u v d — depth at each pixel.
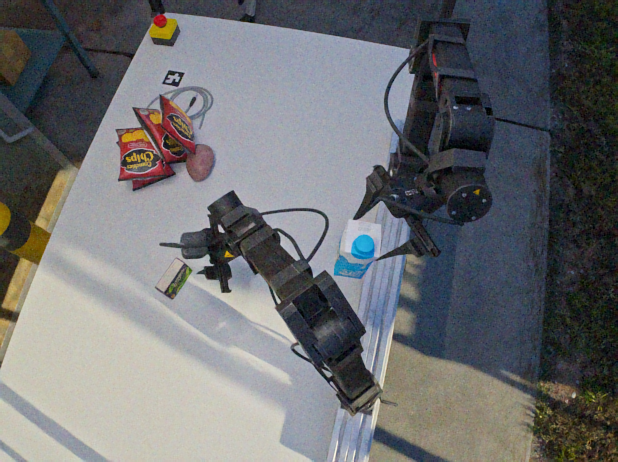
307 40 1.294
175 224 1.093
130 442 0.917
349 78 1.243
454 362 1.674
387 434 1.587
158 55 1.282
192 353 0.985
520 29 2.260
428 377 1.656
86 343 0.991
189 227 1.090
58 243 1.078
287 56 1.273
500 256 1.820
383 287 0.994
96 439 0.917
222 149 1.166
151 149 1.079
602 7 2.331
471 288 1.774
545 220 1.872
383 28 2.253
